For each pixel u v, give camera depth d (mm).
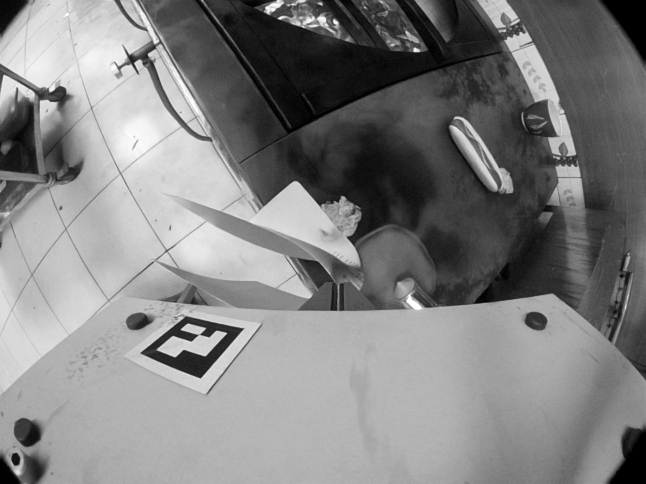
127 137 688
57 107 541
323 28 406
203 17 219
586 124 314
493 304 53
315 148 291
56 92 473
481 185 377
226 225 216
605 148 288
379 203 324
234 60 245
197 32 222
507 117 385
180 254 810
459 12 323
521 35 325
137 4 442
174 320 53
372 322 53
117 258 739
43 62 425
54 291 653
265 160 277
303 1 381
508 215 412
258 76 255
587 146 345
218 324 53
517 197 417
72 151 615
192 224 808
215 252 844
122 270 750
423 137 330
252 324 53
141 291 781
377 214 325
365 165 311
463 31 331
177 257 808
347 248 310
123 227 734
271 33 250
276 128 274
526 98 407
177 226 794
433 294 374
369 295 339
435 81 325
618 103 176
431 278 367
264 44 251
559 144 437
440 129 337
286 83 265
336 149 298
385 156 317
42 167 468
